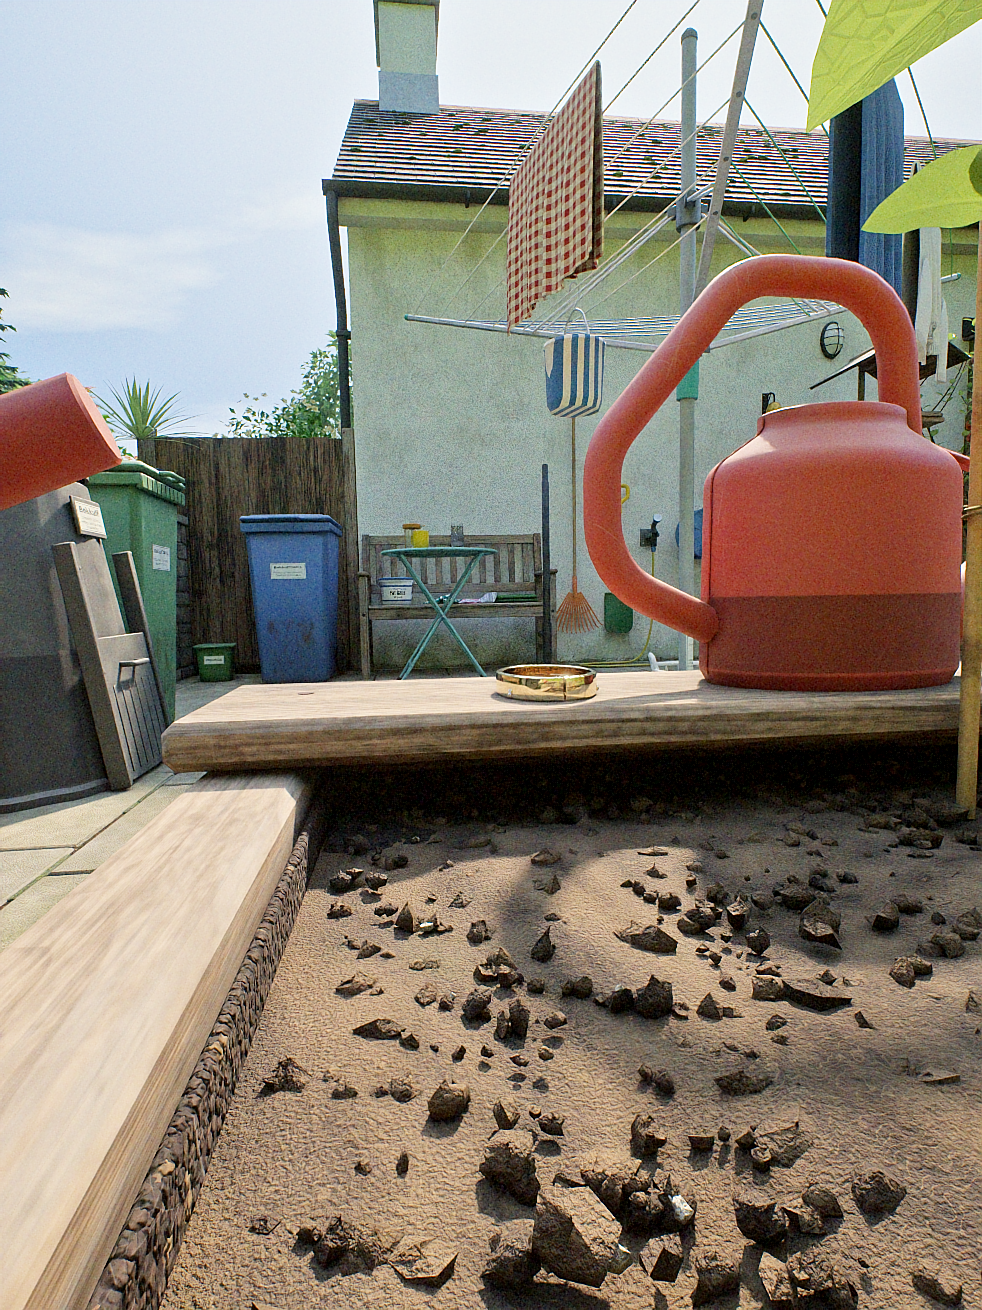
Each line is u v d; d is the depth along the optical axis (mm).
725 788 388
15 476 262
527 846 295
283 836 260
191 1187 127
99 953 157
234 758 307
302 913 248
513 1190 130
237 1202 127
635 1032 177
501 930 227
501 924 230
